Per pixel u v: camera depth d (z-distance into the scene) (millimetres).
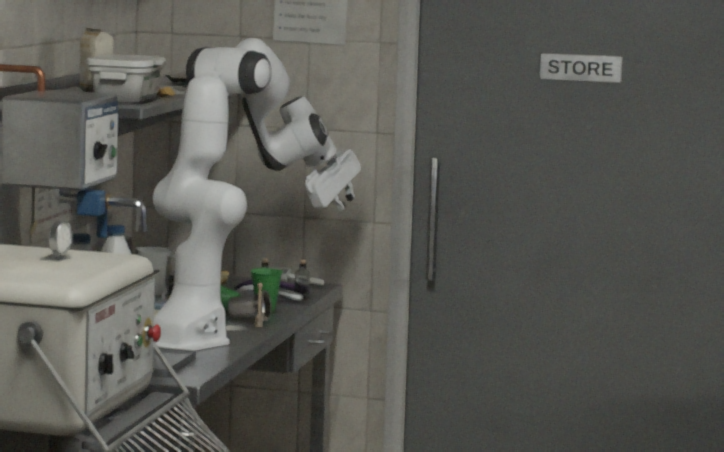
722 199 5151
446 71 5320
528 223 5301
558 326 5307
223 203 4478
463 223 5351
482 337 5369
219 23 5484
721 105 5126
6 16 4647
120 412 3818
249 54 4560
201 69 4600
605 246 5249
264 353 4640
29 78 4807
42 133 4242
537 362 5334
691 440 5239
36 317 3592
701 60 5128
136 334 3865
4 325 3611
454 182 5346
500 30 5267
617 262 5245
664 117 5170
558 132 5252
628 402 5276
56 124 4230
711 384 5209
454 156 5338
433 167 5296
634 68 5179
